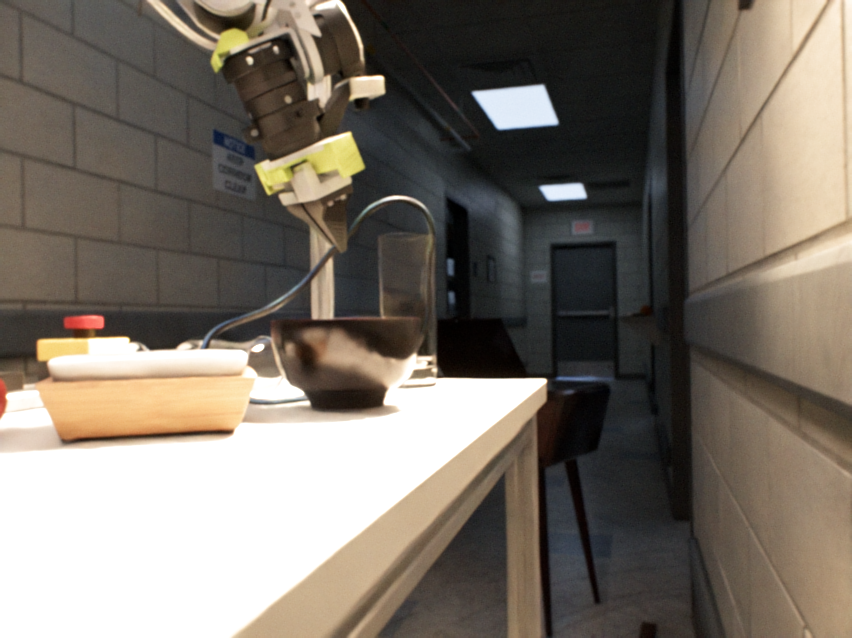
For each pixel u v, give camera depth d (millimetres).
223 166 3109
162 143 2713
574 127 6891
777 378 789
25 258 2090
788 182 847
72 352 820
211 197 3023
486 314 8671
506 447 660
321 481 321
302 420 524
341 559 232
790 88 828
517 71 5287
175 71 2799
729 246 1368
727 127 1366
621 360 11477
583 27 4529
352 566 241
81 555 222
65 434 437
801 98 776
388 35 4594
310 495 295
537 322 11822
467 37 4658
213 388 453
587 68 5272
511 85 5602
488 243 8858
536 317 11826
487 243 8796
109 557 220
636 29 4575
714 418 1682
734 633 1406
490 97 5876
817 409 733
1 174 2015
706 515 1918
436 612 2429
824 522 714
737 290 1068
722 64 1442
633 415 7250
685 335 2147
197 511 273
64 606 182
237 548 227
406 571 338
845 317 527
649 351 8414
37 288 2130
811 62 731
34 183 2126
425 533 395
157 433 472
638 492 4049
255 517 263
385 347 555
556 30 4569
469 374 2785
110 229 2433
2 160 2019
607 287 11640
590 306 11709
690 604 2460
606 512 3644
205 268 2971
